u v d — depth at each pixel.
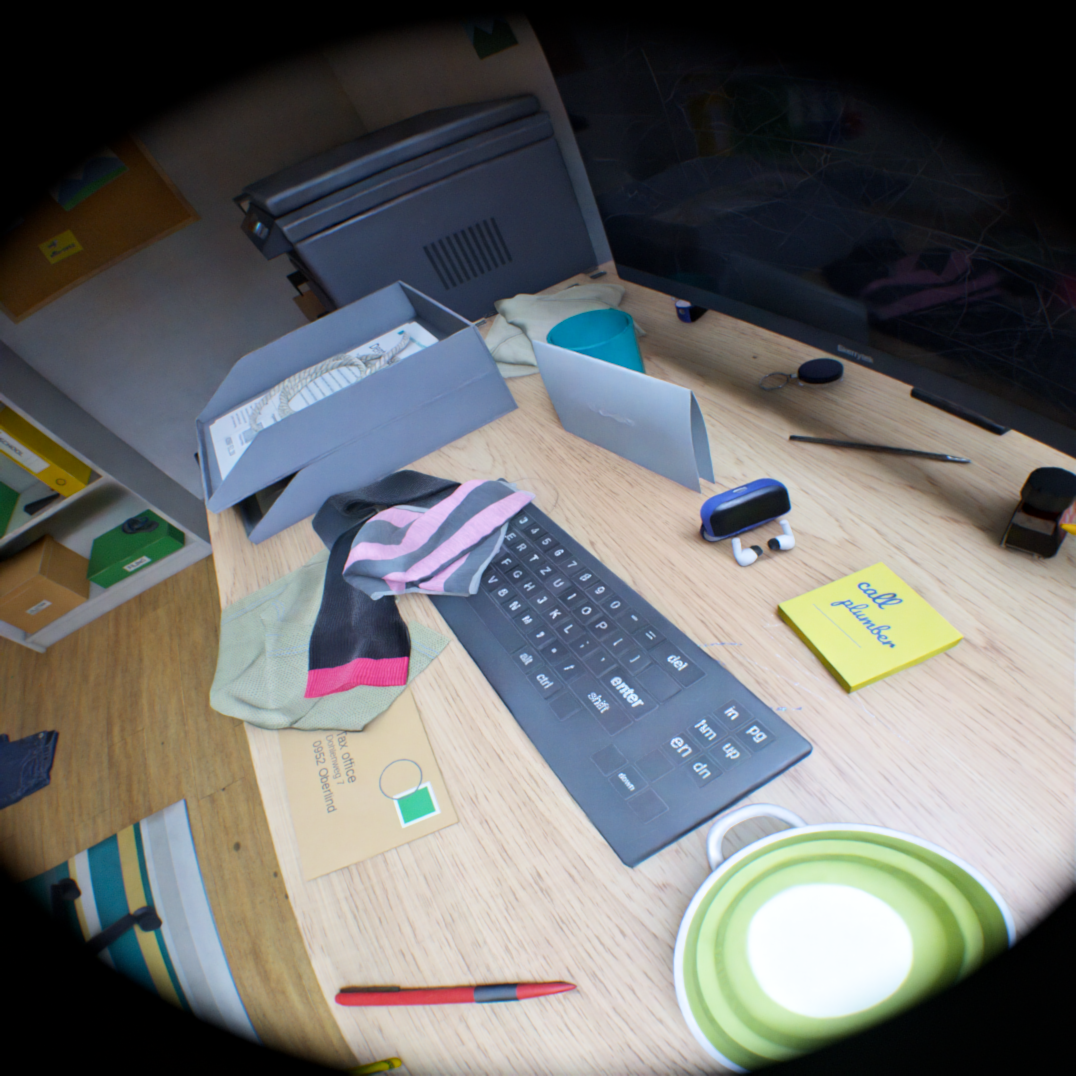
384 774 0.378
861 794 0.290
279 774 0.403
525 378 0.671
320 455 0.565
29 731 1.570
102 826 1.257
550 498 0.518
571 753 0.343
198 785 1.266
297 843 0.362
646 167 0.360
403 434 0.590
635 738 0.336
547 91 0.698
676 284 0.440
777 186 0.284
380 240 0.725
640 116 0.324
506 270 0.833
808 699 0.334
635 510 0.477
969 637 0.327
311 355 0.717
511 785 0.351
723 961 0.241
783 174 0.274
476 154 0.691
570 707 0.358
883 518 0.401
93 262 1.354
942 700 0.308
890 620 0.335
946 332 0.264
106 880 1.142
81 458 1.448
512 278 0.846
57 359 1.494
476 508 0.482
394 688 0.421
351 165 0.642
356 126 1.404
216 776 1.269
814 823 0.287
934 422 0.446
